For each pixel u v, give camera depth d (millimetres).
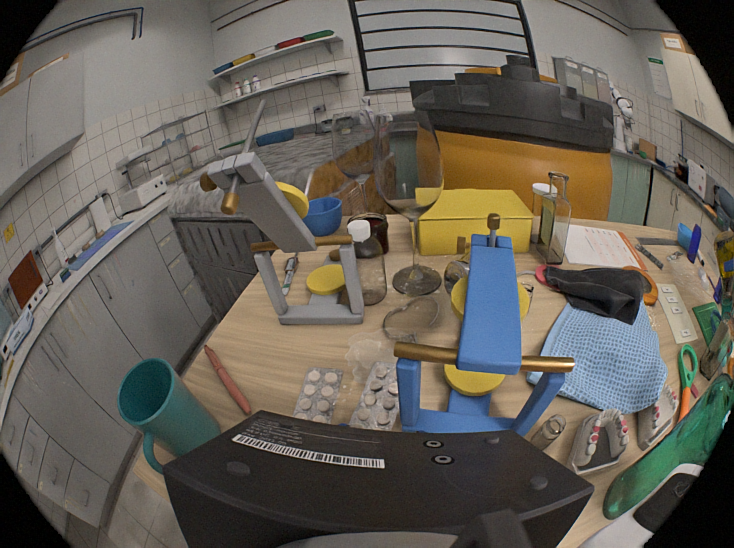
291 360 320
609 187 714
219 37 1835
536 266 388
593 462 124
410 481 62
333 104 2153
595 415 164
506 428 194
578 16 909
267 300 422
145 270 1157
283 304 363
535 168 716
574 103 611
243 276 974
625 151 1247
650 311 238
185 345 1414
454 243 435
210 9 1596
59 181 821
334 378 287
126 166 1282
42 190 683
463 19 1489
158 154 1670
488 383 233
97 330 830
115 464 674
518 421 177
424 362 292
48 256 803
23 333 378
